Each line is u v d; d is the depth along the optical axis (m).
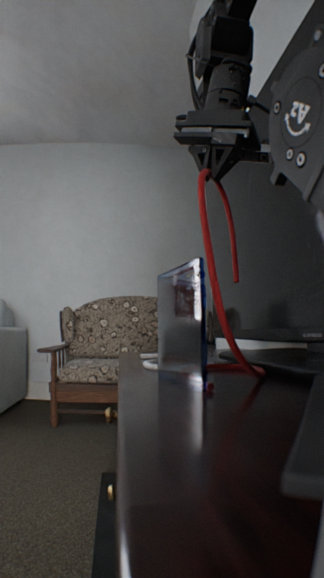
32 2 1.158
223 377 0.319
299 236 0.389
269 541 0.052
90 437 1.473
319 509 0.062
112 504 0.767
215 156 0.309
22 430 1.475
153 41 1.574
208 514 0.069
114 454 1.256
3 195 2.545
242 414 0.171
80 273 2.525
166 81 1.971
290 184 0.405
